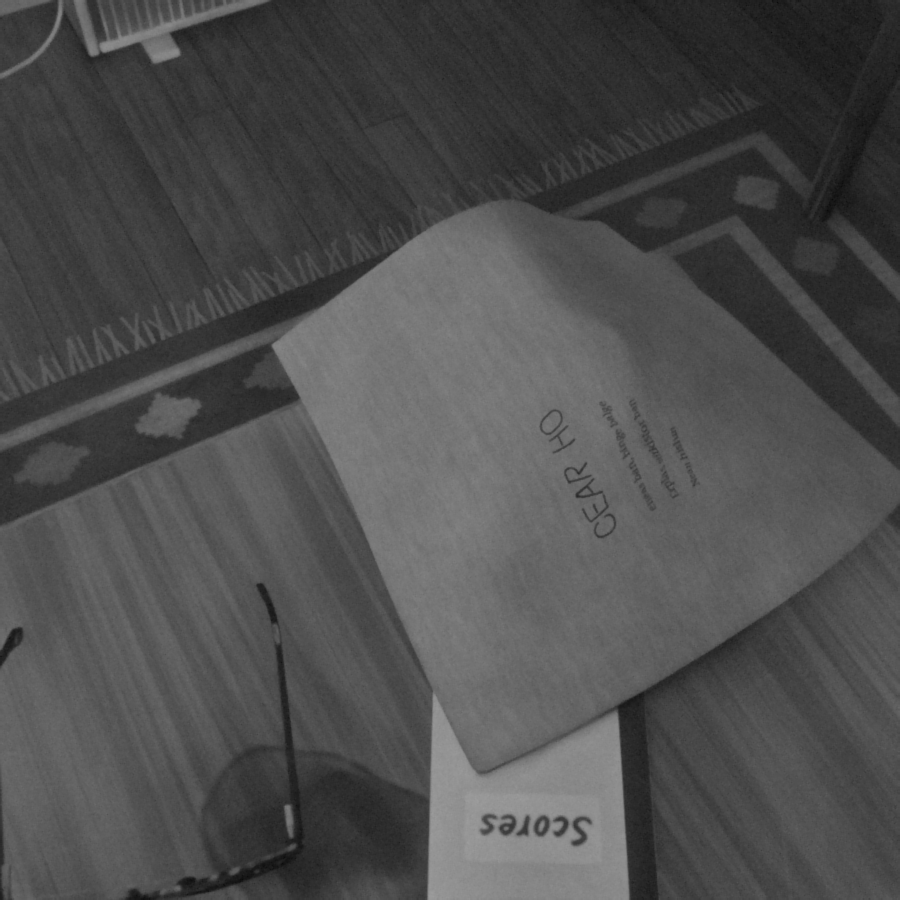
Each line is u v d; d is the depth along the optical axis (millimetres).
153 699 486
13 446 1040
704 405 509
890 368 1122
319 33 1354
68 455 1037
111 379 1082
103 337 1113
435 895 441
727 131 1287
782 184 1247
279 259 1172
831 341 1137
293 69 1320
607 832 456
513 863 449
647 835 456
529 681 479
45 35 1335
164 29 1317
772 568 505
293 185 1226
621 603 488
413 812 466
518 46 1355
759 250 1196
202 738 478
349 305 508
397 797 469
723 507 500
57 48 1324
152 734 478
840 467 550
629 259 594
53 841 455
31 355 1099
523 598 489
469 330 486
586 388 481
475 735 470
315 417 523
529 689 478
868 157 1281
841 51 1372
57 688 487
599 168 1256
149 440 1048
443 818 456
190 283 1152
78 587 511
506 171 1249
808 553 514
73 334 1113
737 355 566
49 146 1243
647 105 1311
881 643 512
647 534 490
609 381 482
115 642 499
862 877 459
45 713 481
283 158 1246
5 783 466
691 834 465
